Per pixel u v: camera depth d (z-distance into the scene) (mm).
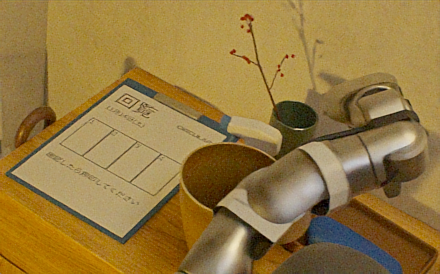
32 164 1418
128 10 1609
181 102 1599
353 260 714
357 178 915
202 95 1605
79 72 1762
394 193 1065
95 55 1713
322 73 1434
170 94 1611
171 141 1510
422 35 1298
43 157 1434
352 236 1343
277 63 1476
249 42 1488
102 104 1556
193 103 1602
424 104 1352
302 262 706
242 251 894
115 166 1444
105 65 1711
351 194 925
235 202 912
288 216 899
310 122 1433
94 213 1359
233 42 1507
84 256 1320
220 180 1317
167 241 1343
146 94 1596
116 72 1702
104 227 1340
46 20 1743
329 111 1069
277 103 1418
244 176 1311
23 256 1449
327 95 1067
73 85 1791
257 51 1487
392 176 925
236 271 886
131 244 1328
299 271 696
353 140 929
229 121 1307
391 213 1461
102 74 1727
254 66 1506
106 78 1726
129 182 1421
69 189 1389
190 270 883
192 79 1600
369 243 1340
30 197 1369
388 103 952
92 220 1347
